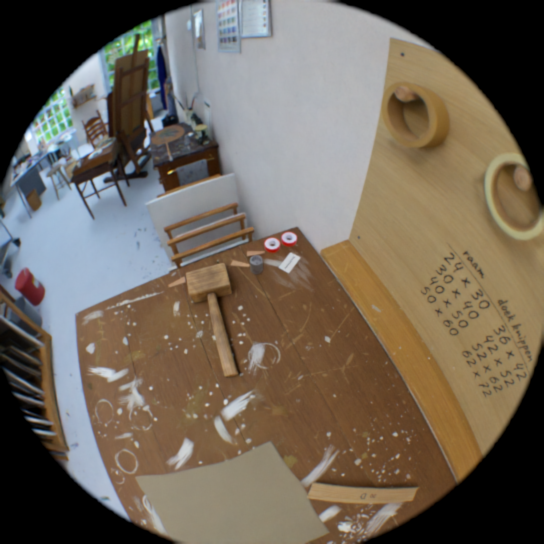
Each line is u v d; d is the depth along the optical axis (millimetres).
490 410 270
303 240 853
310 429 522
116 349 630
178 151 1465
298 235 866
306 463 470
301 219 854
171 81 2799
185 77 1749
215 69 994
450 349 375
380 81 310
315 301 722
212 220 1476
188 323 685
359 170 490
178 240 1221
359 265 559
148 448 476
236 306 716
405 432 490
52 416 1055
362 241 554
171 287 753
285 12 365
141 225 2193
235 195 1420
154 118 4123
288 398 569
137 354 626
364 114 393
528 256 182
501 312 247
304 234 877
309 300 724
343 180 558
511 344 229
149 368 605
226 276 703
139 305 716
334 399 563
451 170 267
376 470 439
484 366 291
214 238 1445
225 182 1329
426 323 430
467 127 203
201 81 1319
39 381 1189
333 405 554
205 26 821
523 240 185
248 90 789
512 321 226
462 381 350
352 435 504
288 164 778
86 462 980
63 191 2803
